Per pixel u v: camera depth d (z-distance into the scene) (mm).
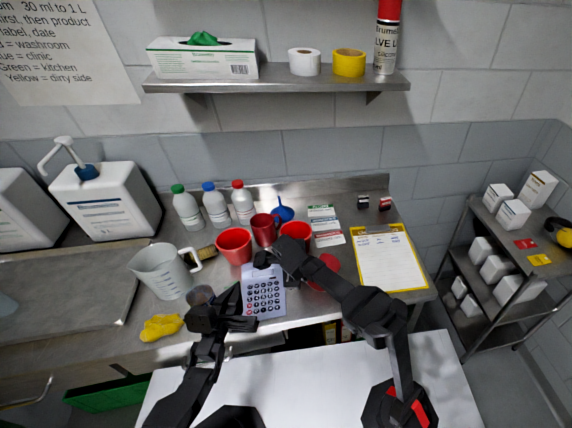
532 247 1177
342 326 1272
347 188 1262
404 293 922
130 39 752
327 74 817
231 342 841
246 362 846
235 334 793
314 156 1130
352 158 1181
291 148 1081
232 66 712
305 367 849
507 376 1637
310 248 1028
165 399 494
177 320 787
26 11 670
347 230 1108
